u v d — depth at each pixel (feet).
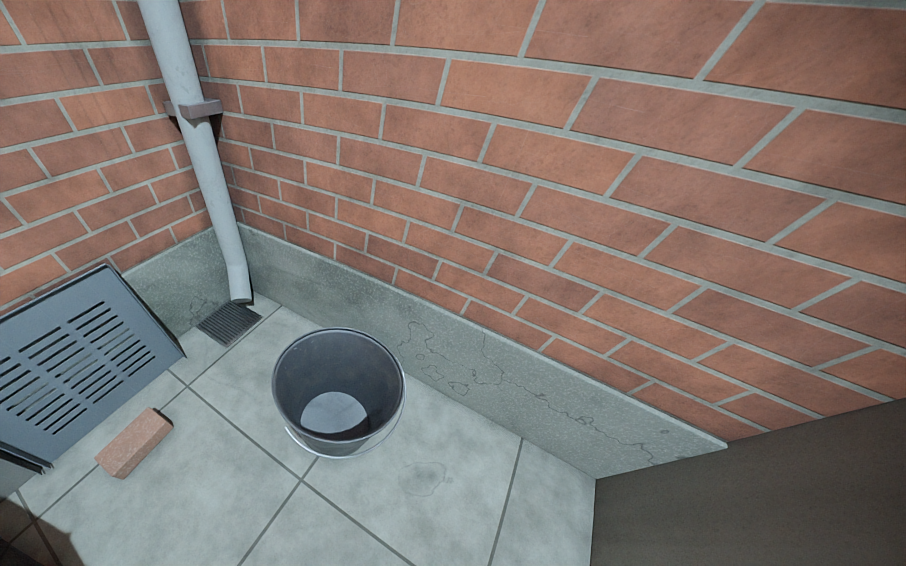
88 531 1.996
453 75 1.196
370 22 1.227
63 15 1.388
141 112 1.910
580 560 1.964
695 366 1.377
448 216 1.665
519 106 1.140
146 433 2.334
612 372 1.682
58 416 2.247
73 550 1.915
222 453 2.422
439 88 1.258
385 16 1.182
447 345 2.367
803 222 0.881
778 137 0.807
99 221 2.038
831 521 1.013
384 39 1.243
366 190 1.868
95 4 1.460
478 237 1.643
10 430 2.006
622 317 1.447
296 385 2.368
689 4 0.751
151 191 2.246
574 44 0.935
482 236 1.624
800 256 0.933
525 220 1.429
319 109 1.658
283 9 1.383
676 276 1.196
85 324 2.276
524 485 2.308
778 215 0.906
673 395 1.540
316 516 2.139
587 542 2.038
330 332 2.200
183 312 3.127
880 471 0.959
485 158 1.347
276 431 2.569
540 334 1.820
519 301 1.758
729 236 1.014
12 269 1.741
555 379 1.931
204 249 2.948
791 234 0.915
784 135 0.798
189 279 2.977
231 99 1.963
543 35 0.963
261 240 2.914
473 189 1.479
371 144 1.631
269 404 2.741
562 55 0.970
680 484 1.654
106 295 2.288
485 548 2.016
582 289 1.481
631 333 1.470
